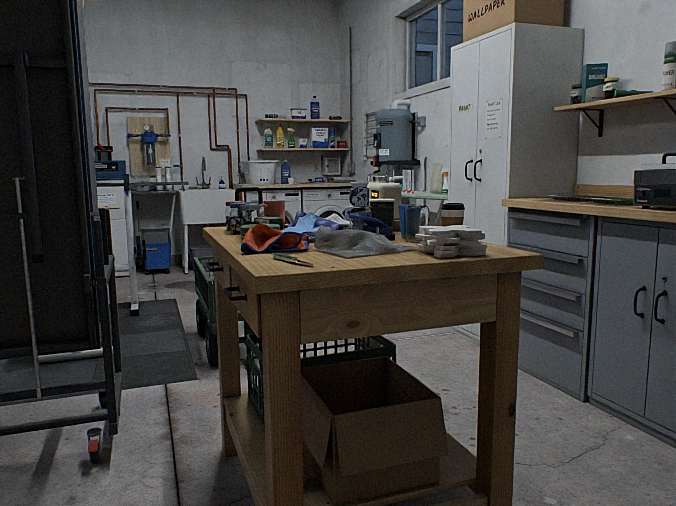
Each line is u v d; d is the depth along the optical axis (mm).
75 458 2057
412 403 1391
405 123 4658
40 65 1814
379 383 1737
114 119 5761
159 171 5645
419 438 1379
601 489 1823
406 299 1250
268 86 6250
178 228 6135
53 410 2473
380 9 5334
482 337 1403
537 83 2887
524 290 2832
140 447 2134
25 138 1774
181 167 5992
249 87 6181
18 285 1909
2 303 1900
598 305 2384
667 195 2031
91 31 5576
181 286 5087
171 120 5952
